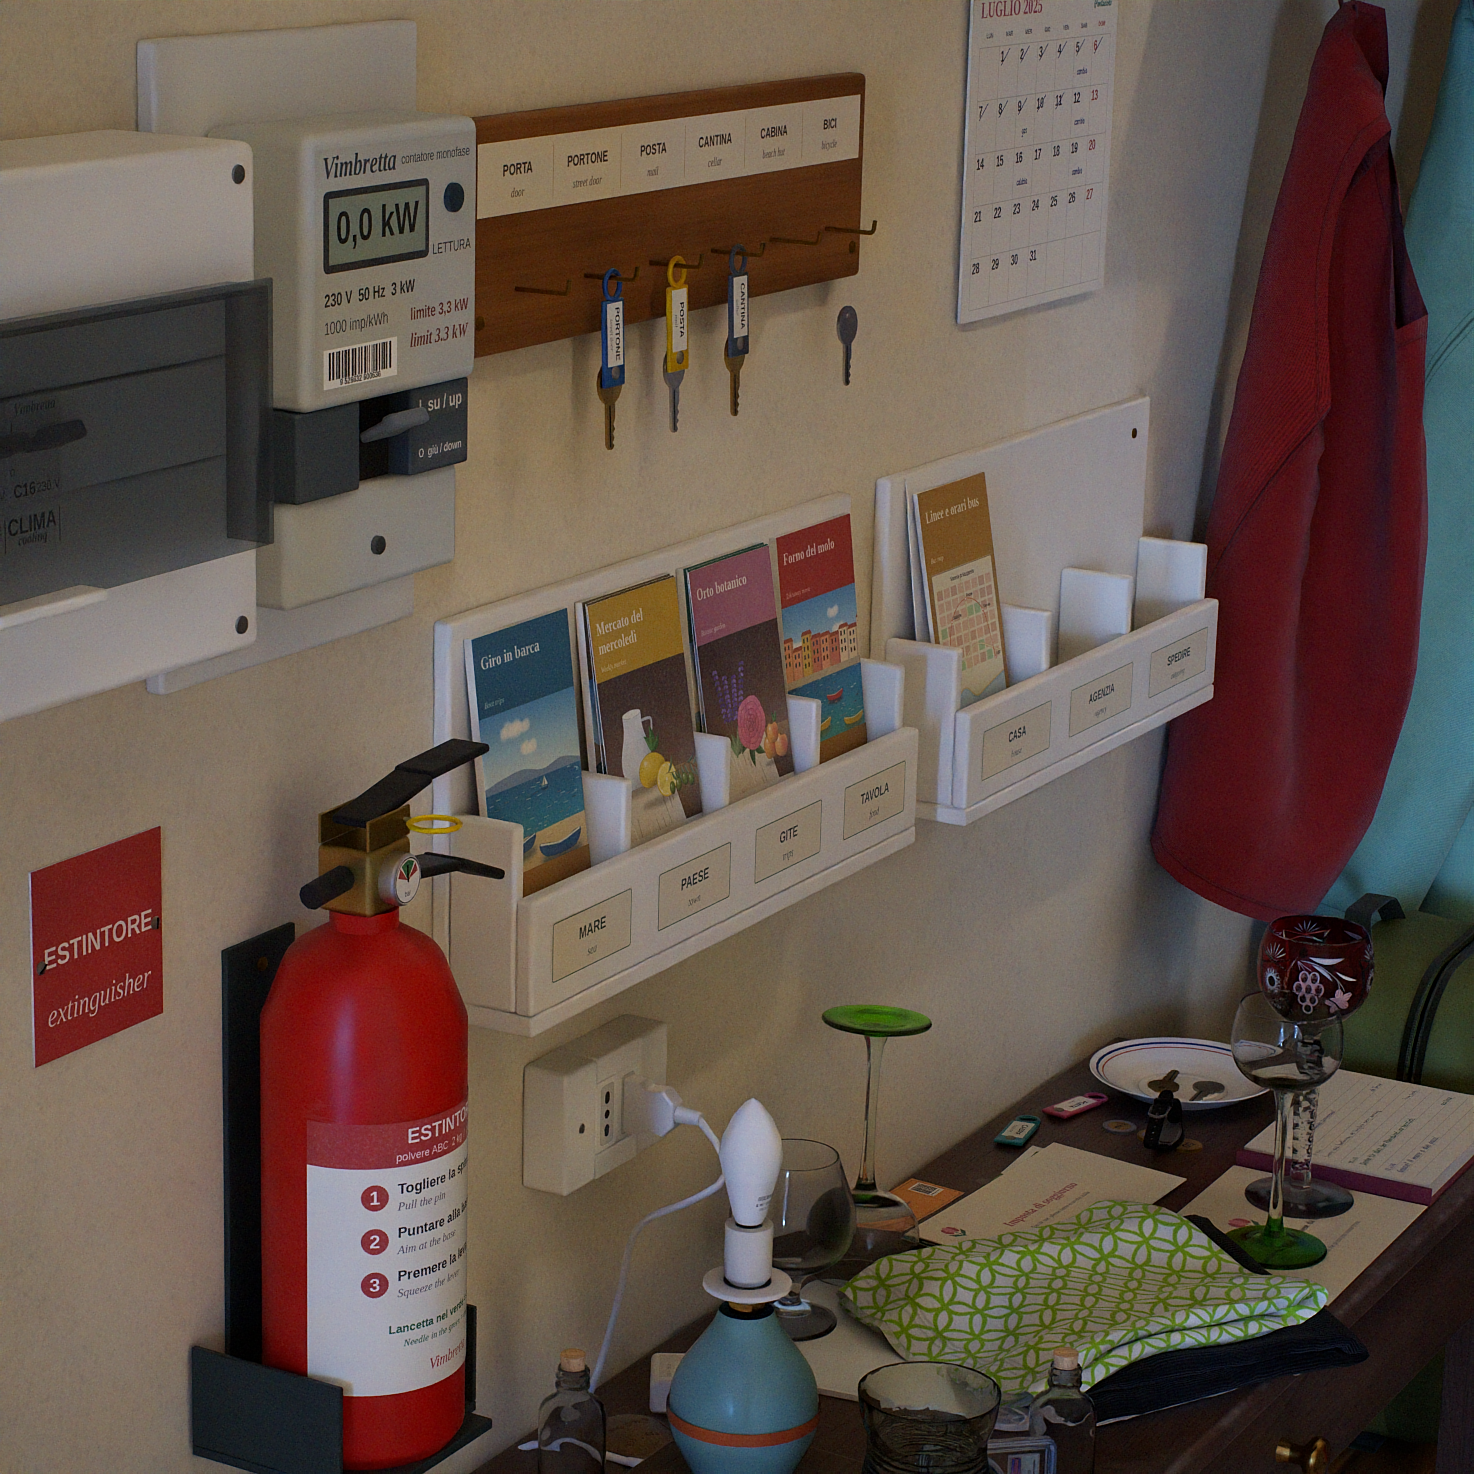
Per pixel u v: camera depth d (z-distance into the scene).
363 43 1.888
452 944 2.087
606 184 2.105
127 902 1.841
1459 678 3.203
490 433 2.069
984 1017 2.785
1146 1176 2.695
